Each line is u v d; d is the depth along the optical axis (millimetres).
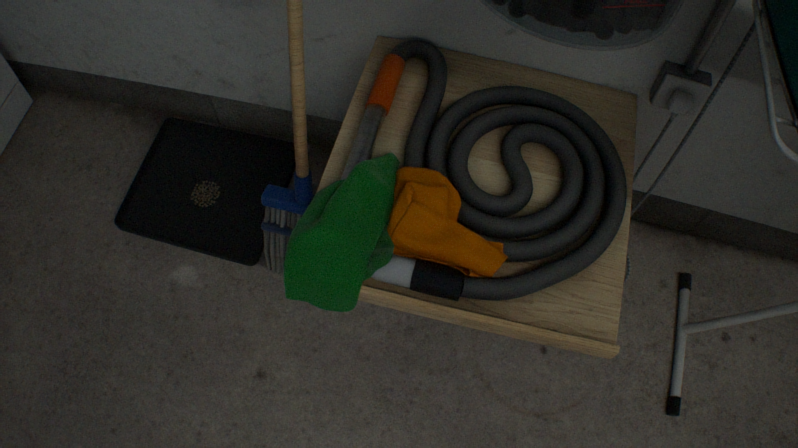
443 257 880
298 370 1272
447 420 1228
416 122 989
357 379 1265
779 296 1353
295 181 1140
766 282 1370
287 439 1204
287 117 1453
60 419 1199
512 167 956
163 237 1403
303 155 1089
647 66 1001
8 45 1441
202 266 1375
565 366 1281
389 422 1225
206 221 1423
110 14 1238
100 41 1338
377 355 1290
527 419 1229
